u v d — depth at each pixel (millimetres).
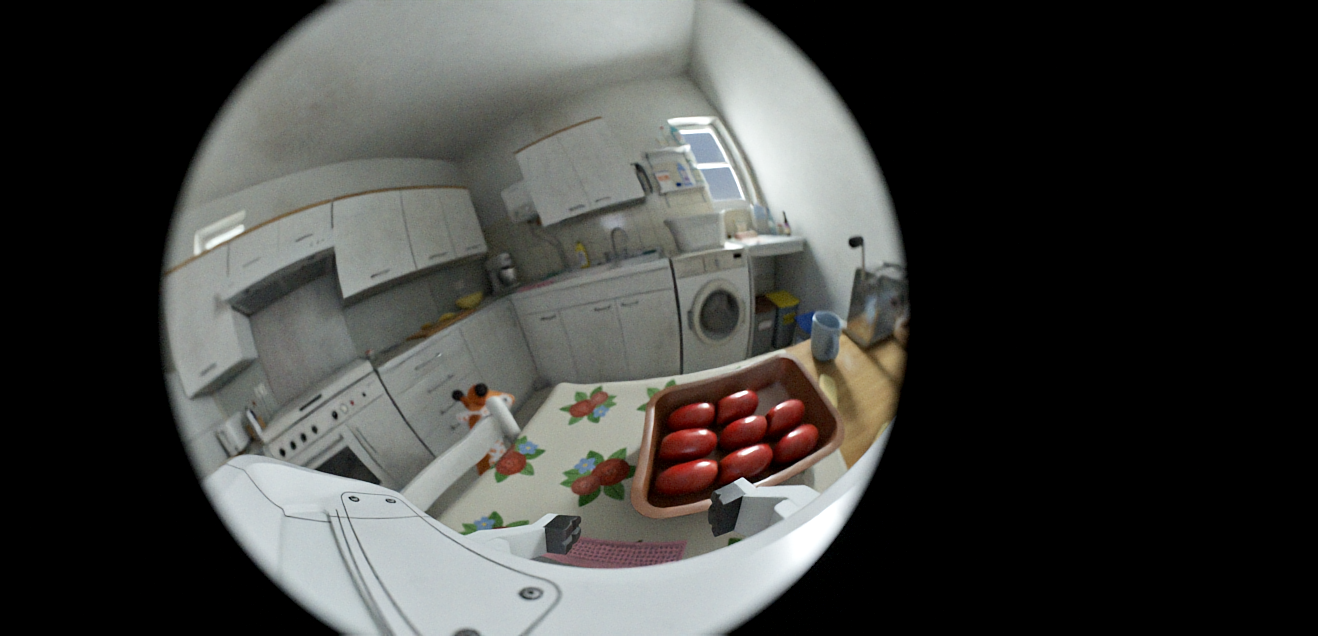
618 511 144
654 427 218
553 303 1519
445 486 264
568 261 1958
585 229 1766
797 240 335
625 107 1016
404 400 876
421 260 1351
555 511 175
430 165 1749
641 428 272
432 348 1093
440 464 277
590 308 1395
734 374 193
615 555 76
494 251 2316
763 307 754
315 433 371
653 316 1194
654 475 170
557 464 266
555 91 1086
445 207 1557
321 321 854
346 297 864
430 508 690
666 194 1247
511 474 263
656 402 249
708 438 146
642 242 1559
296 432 269
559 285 1424
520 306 1666
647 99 844
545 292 1495
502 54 471
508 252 2235
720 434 149
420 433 890
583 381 1690
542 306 1571
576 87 1019
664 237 1441
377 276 1053
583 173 1267
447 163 1959
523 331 1740
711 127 700
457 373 1200
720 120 527
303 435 294
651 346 1261
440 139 1450
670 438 184
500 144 1763
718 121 555
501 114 1370
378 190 1004
